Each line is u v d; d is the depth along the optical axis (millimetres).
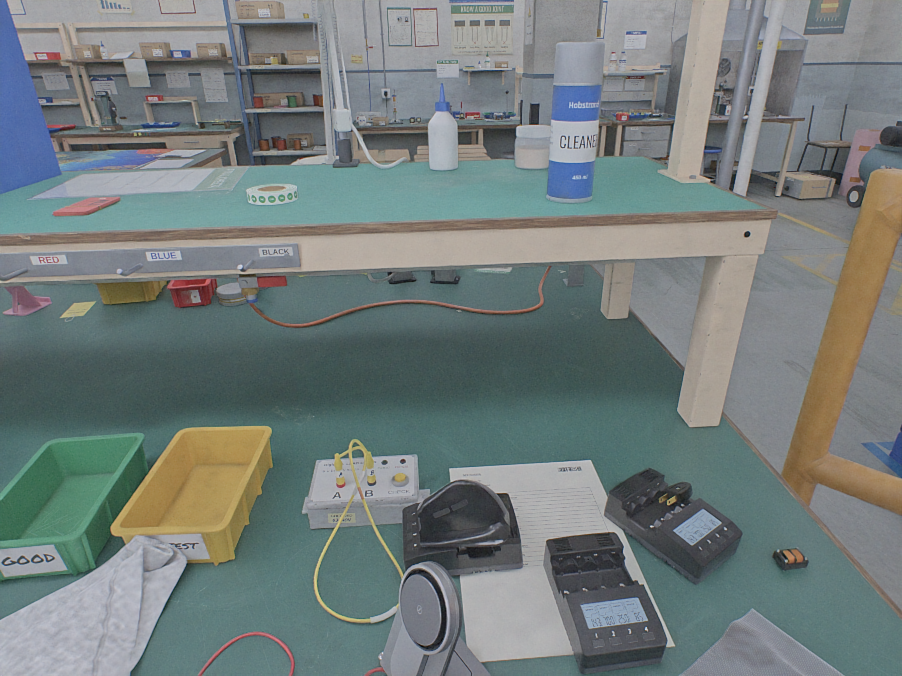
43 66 5299
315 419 944
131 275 729
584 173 789
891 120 5436
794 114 6005
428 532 634
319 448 873
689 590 632
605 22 5482
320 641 583
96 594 597
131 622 587
